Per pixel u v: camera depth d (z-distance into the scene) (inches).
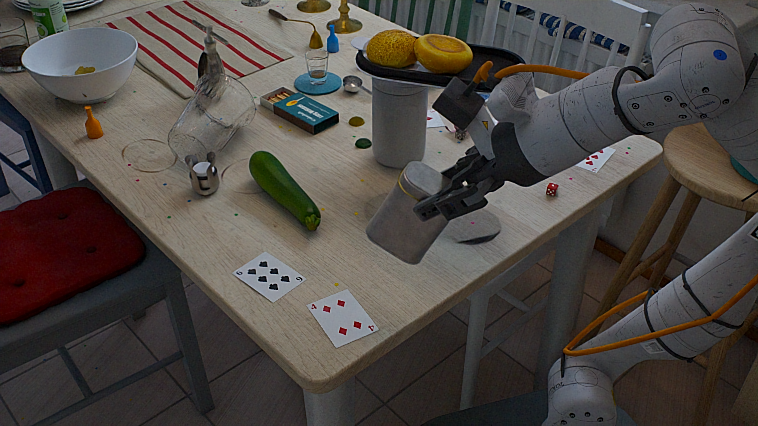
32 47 55.69
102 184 47.64
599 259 86.02
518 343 75.68
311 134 52.52
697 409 64.64
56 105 55.57
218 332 76.62
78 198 63.23
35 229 59.86
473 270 41.28
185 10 69.57
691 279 35.58
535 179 29.42
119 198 46.40
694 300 35.13
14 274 56.13
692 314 35.21
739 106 26.19
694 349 36.09
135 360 73.59
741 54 26.15
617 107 25.84
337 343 36.89
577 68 62.91
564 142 27.68
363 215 45.16
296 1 71.81
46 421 58.09
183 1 71.18
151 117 54.26
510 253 42.44
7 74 59.47
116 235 59.48
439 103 29.55
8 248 58.06
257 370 72.67
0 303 53.10
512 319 78.34
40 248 57.98
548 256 86.38
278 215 45.12
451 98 29.29
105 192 47.69
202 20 67.77
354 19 67.91
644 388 71.19
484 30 68.18
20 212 61.68
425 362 73.59
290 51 63.09
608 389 40.31
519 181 29.53
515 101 27.92
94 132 51.57
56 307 54.42
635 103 25.50
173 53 62.40
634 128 26.36
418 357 74.10
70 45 58.06
